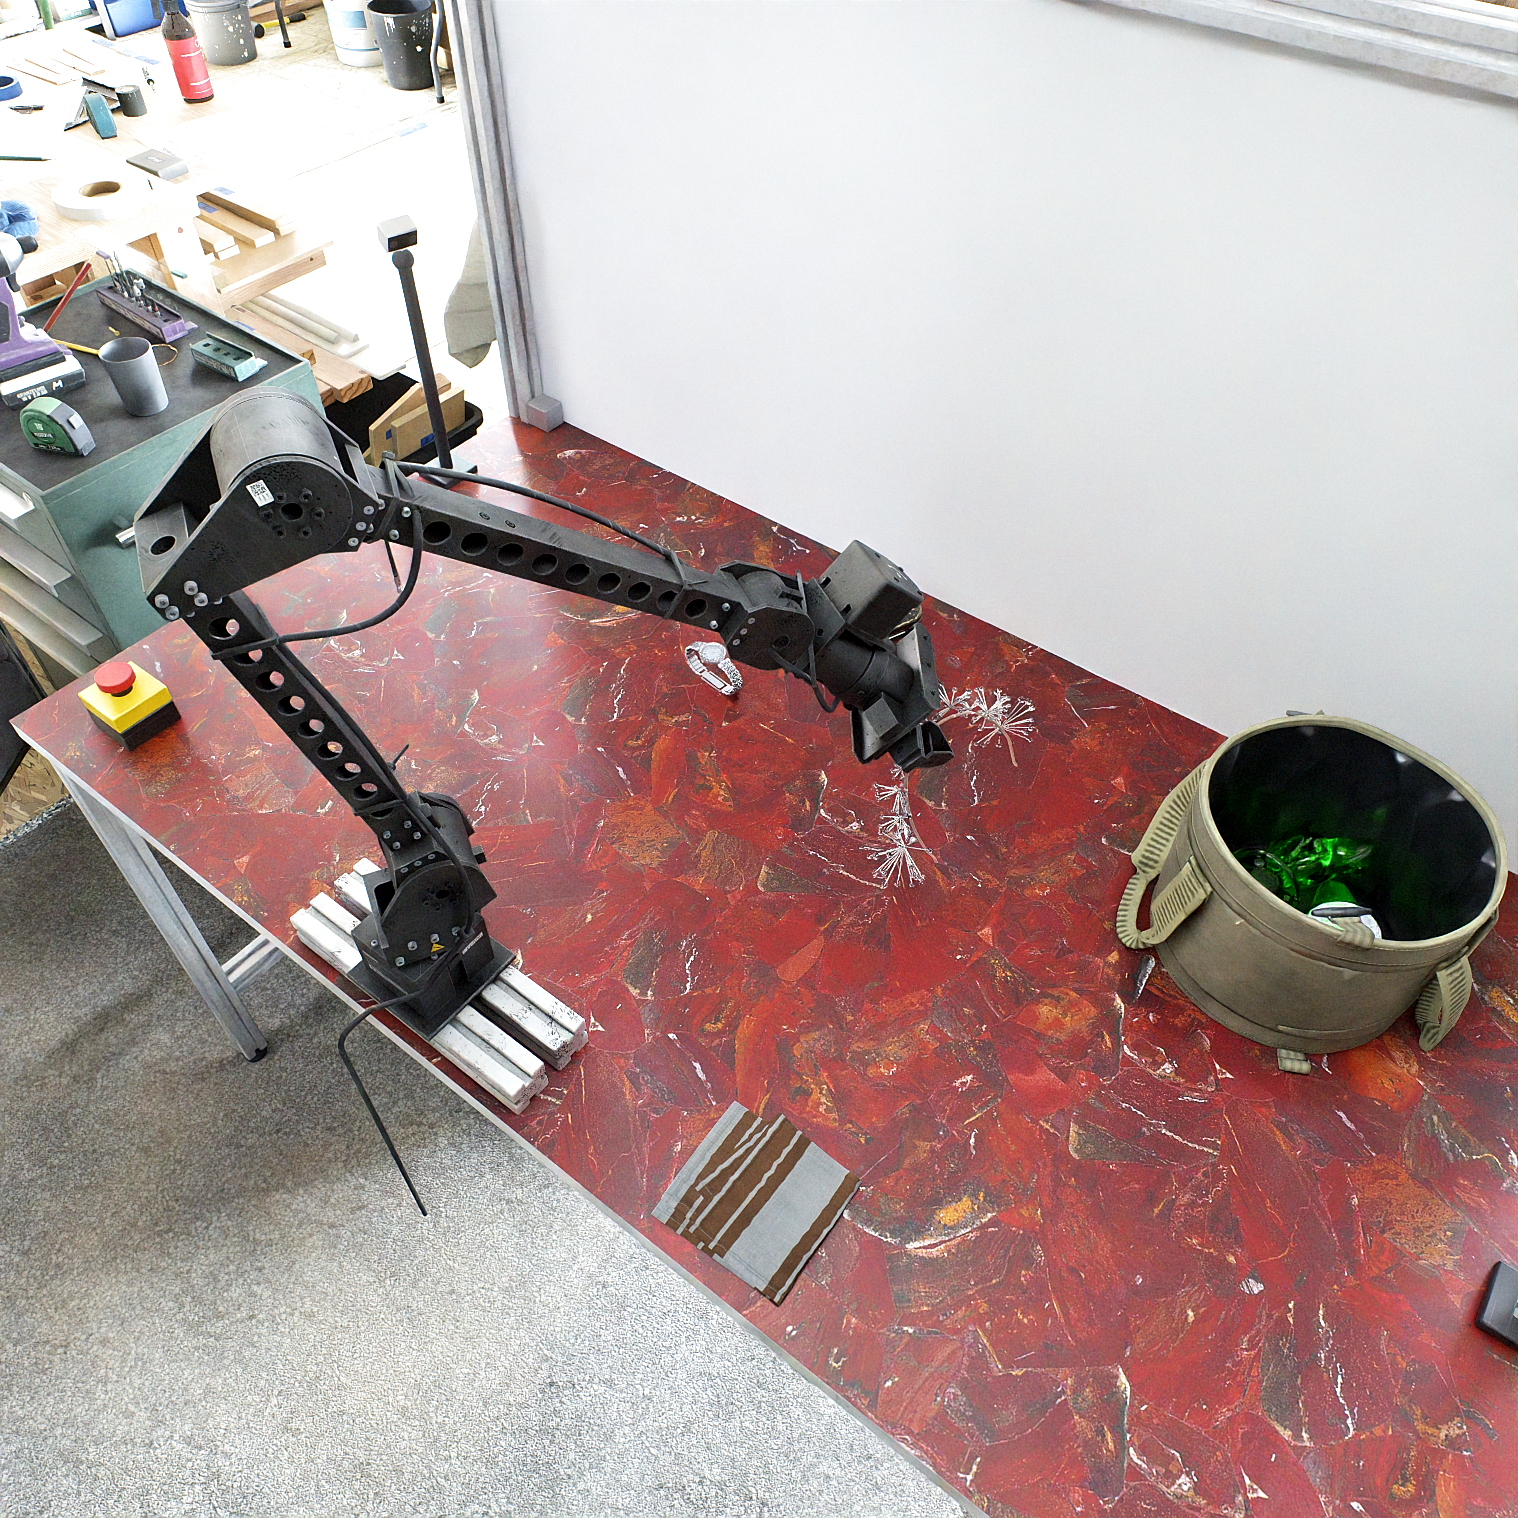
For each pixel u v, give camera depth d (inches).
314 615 59.03
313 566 61.52
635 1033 44.05
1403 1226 39.77
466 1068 42.36
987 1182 40.53
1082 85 41.36
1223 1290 38.30
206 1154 73.51
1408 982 40.22
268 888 48.09
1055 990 45.55
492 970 43.64
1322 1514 34.22
